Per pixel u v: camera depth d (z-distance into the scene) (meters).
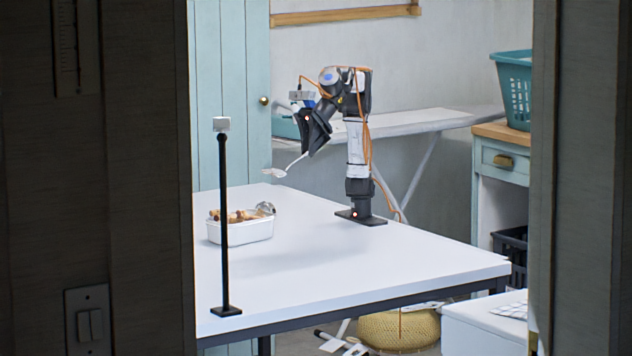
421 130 6.023
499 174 5.830
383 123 6.066
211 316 3.836
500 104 6.492
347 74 4.377
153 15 2.306
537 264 3.092
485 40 6.686
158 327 2.389
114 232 2.319
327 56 6.256
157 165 2.353
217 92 5.474
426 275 4.179
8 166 2.209
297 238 4.582
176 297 2.411
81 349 2.326
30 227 2.244
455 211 6.758
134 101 2.300
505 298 3.848
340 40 6.277
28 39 2.193
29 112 2.212
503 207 6.039
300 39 6.173
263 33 5.535
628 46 2.842
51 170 2.246
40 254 2.260
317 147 4.317
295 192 5.197
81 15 2.232
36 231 2.250
